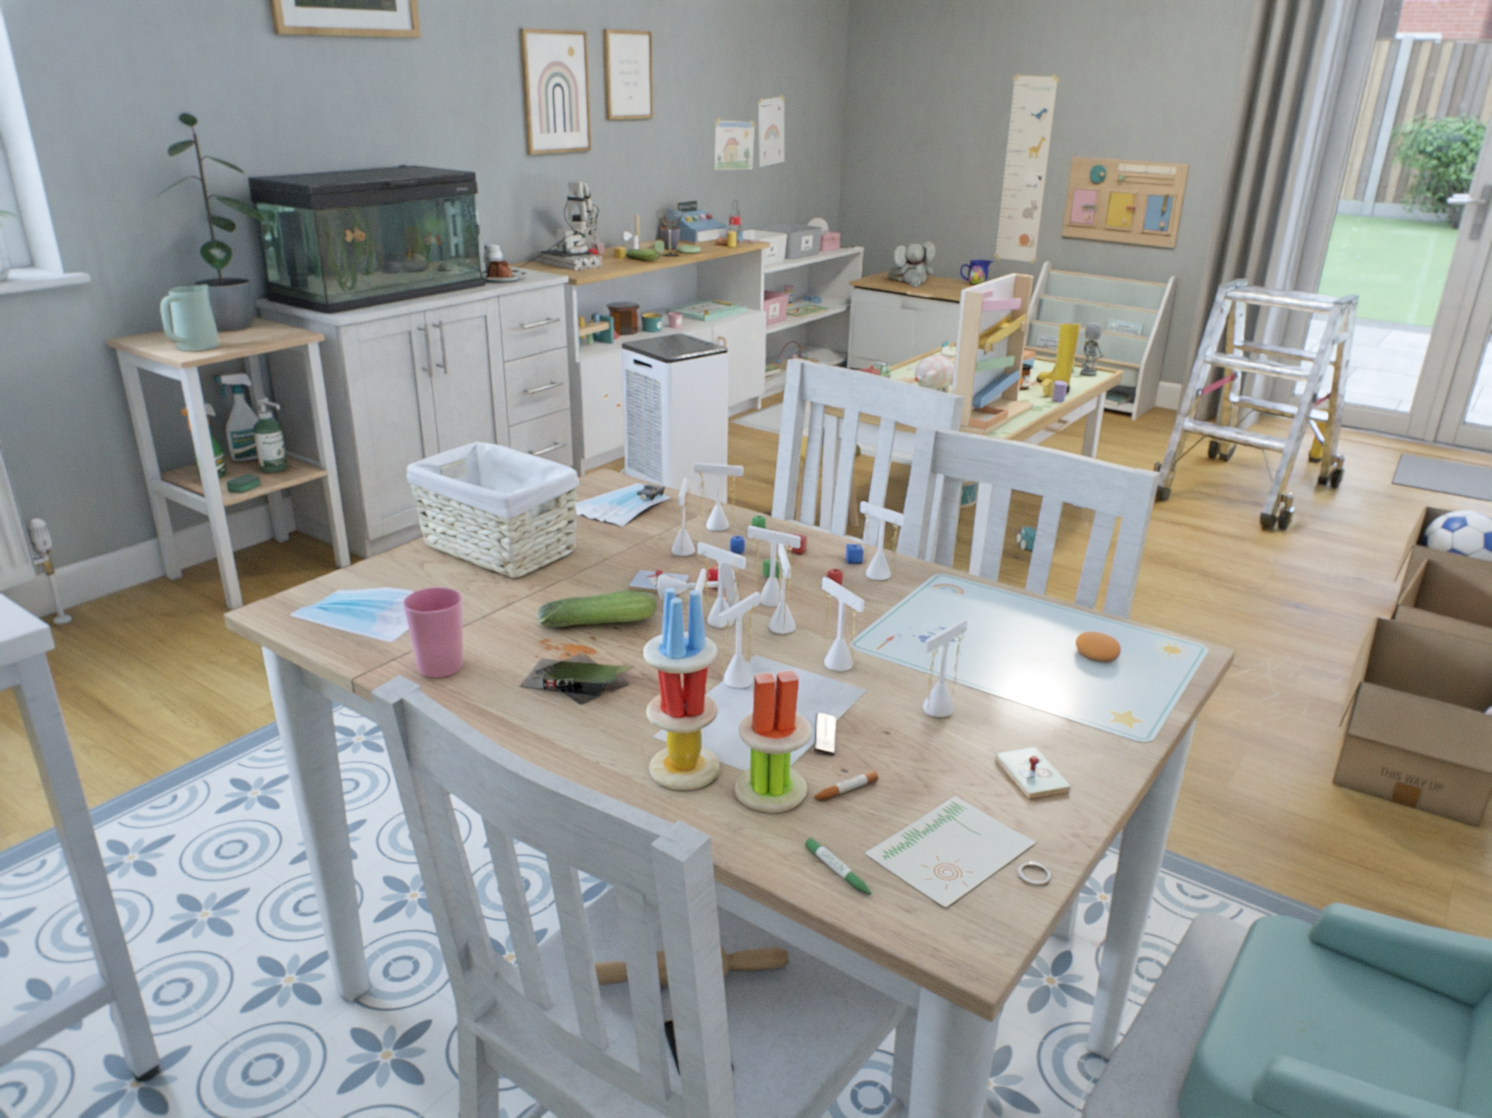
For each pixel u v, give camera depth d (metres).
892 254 5.912
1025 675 1.467
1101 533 1.781
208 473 3.043
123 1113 1.692
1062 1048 1.839
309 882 2.169
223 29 3.155
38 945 2.004
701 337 4.640
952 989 0.979
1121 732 1.346
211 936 2.032
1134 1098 1.217
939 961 1.000
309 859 1.786
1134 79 4.931
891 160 5.739
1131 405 5.180
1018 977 0.999
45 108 2.848
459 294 3.562
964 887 1.088
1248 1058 1.161
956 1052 1.052
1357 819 2.419
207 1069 1.768
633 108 4.533
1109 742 1.329
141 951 1.995
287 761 1.706
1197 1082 1.153
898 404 2.169
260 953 1.996
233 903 2.112
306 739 1.660
